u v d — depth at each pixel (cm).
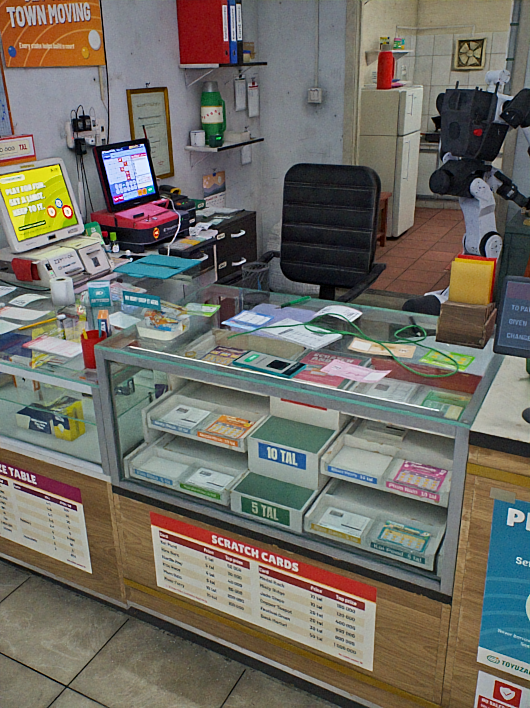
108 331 185.4
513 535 127.4
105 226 300.1
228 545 165.9
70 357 182.4
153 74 353.7
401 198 588.9
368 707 167.6
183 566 177.1
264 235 492.3
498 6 685.1
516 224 367.8
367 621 153.1
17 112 281.0
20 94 280.9
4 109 274.1
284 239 316.5
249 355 152.4
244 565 165.8
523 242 364.4
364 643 156.1
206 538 168.8
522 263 368.6
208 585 175.1
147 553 182.4
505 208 405.9
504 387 137.0
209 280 345.9
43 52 285.8
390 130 568.6
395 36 672.4
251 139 414.6
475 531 131.1
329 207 303.0
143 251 295.7
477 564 133.6
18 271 241.7
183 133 385.6
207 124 390.2
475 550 132.7
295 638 166.6
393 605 147.8
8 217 239.7
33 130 289.8
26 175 247.9
